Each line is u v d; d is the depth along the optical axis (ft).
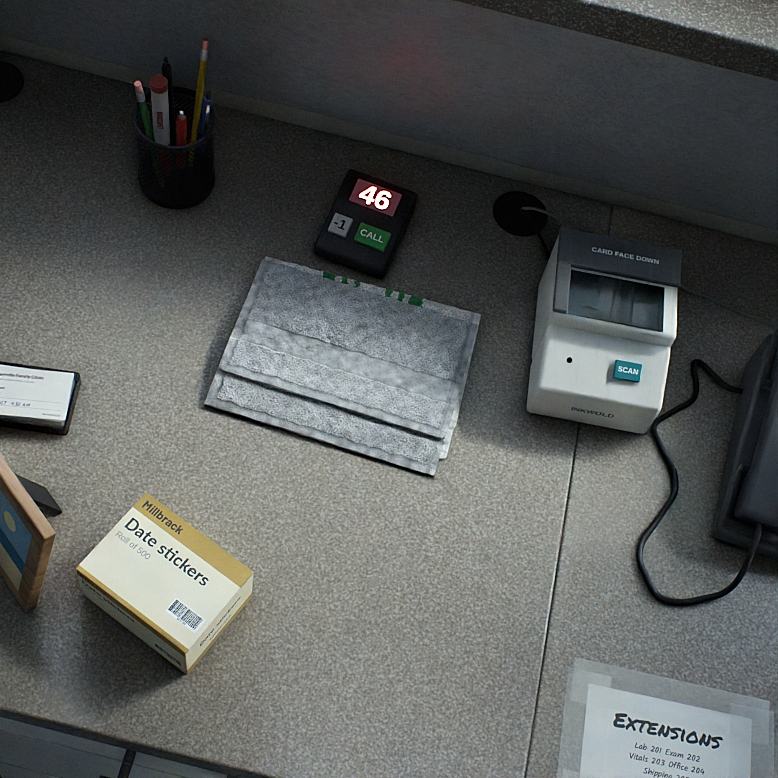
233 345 3.963
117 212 4.231
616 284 3.923
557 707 3.543
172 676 3.457
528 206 4.402
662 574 3.792
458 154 4.487
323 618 3.594
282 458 3.837
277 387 3.913
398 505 3.803
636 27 3.628
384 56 4.164
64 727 3.379
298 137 4.495
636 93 4.059
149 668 3.460
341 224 4.196
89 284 4.072
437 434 3.892
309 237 4.275
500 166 4.492
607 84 4.053
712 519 3.909
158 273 4.126
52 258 4.106
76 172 4.296
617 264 3.942
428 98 4.284
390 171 4.466
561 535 3.828
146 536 3.445
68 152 4.336
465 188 4.468
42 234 4.149
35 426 3.792
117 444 3.794
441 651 3.586
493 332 4.167
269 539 3.697
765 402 3.932
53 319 3.989
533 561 3.763
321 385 3.927
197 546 3.448
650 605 3.736
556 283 3.877
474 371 4.081
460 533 3.781
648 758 3.495
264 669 3.498
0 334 3.938
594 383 3.873
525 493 3.876
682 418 4.085
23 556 3.348
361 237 4.183
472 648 3.602
